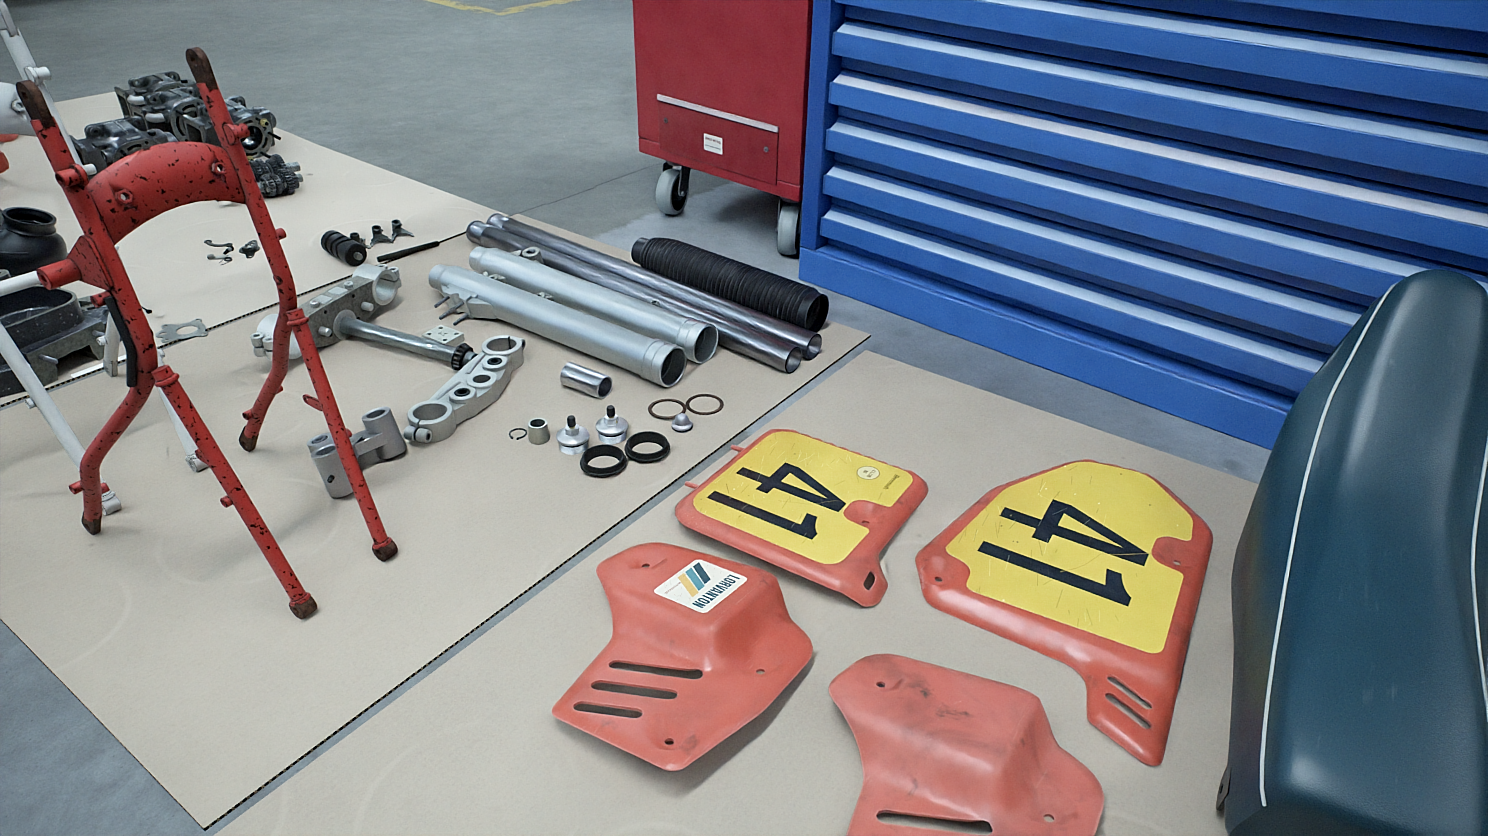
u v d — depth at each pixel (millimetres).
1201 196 1311
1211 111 1235
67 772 905
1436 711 806
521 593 1097
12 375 1399
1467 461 1004
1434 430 1012
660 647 1011
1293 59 1157
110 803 879
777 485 1228
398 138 2382
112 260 876
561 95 2711
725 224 1987
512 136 2414
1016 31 1349
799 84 1660
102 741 933
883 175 1620
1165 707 971
